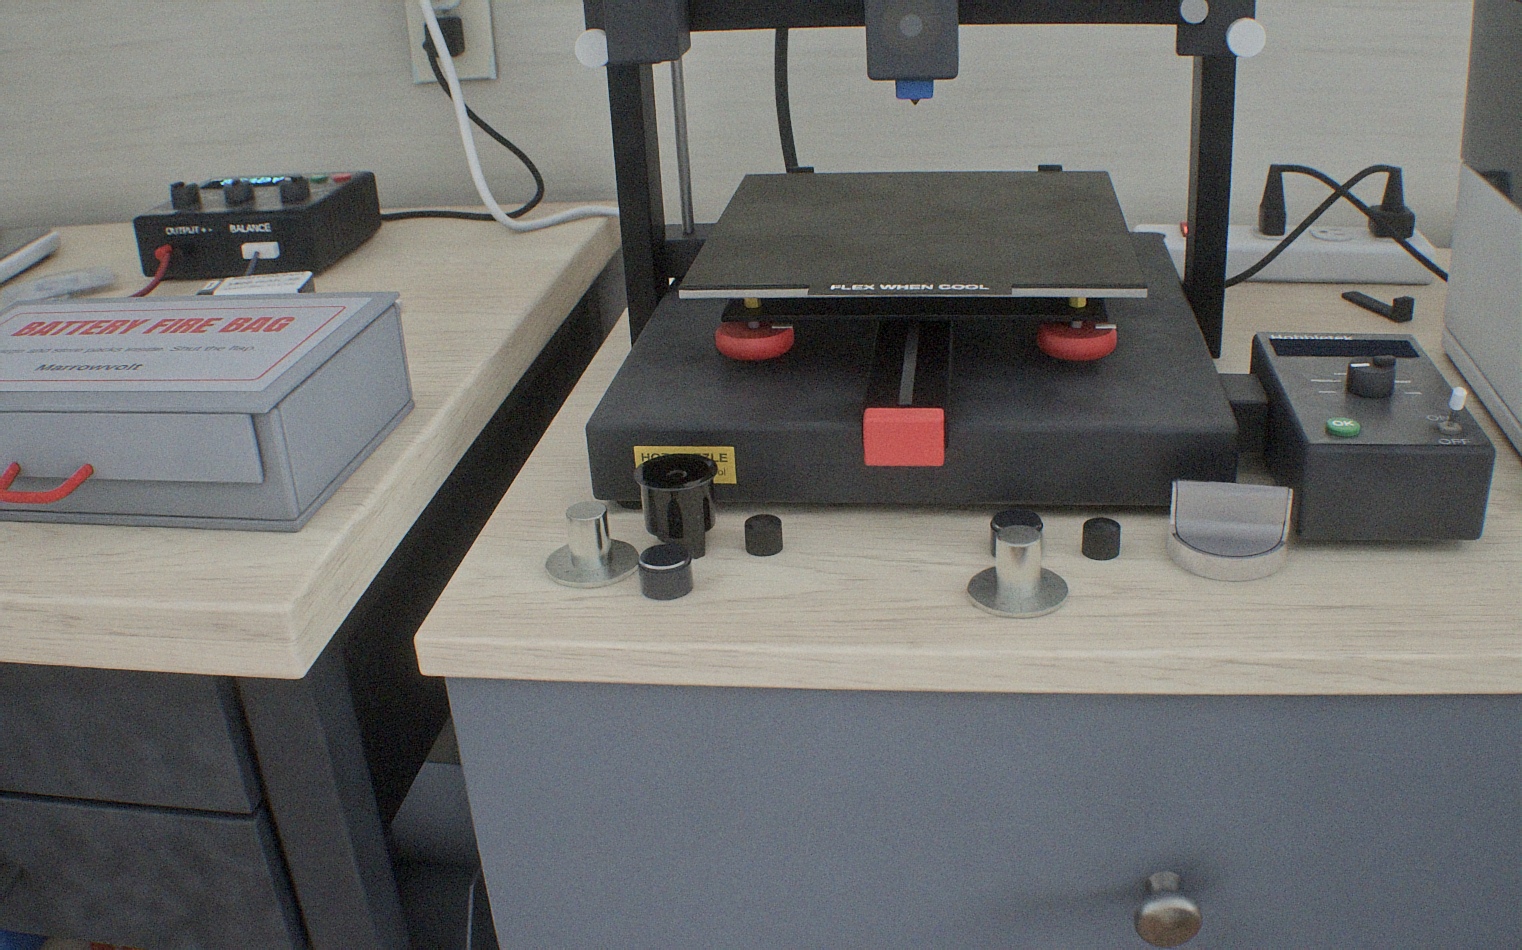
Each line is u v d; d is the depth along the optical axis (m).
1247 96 1.098
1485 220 0.812
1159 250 0.956
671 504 0.695
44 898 0.755
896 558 0.703
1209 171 0.839
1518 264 0.756
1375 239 1.040
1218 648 0.616
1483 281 0.818
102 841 0.728
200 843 0.717
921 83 0.780
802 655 0.637
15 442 0.665
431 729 0.954
